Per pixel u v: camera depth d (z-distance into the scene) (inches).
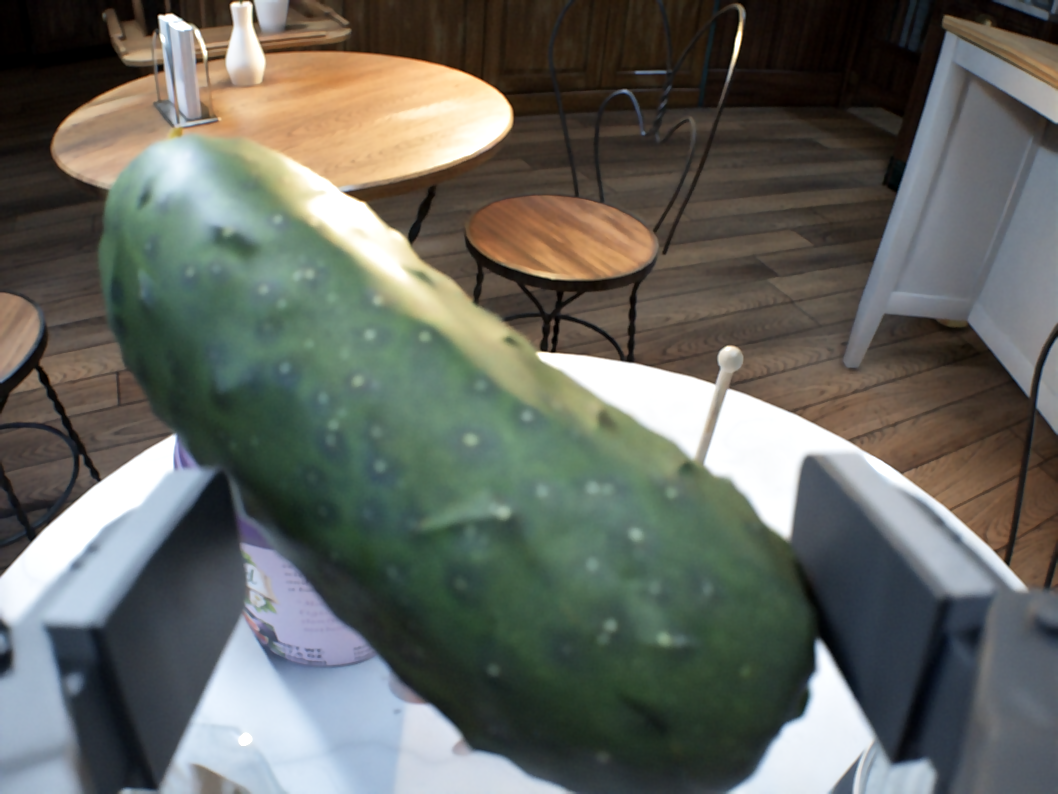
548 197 57.86
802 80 150.18
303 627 12.42
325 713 12.70
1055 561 28.20
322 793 11.56
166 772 2.87
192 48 32.87
